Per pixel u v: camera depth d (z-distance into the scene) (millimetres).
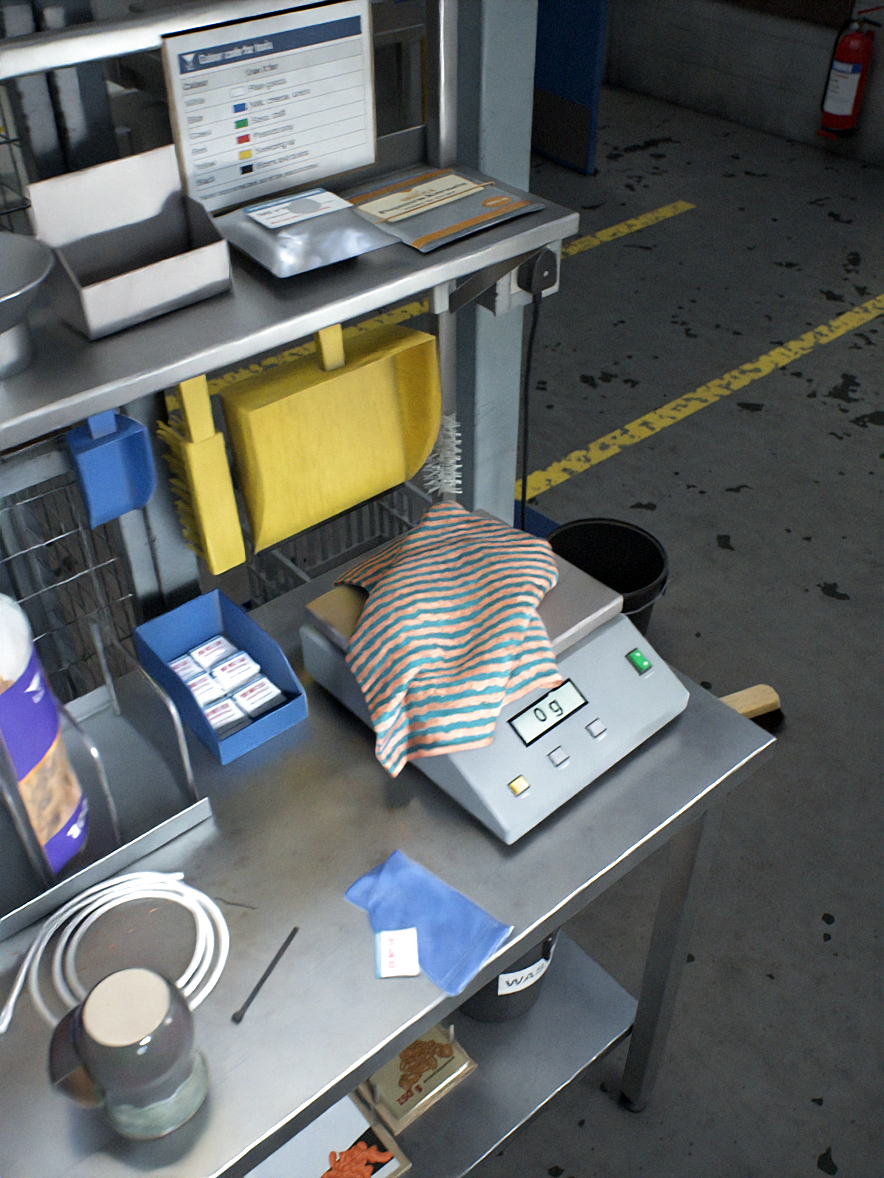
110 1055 828
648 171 4832
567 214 1102
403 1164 1482
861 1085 1794
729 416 3322
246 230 994
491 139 1250
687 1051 1839
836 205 4532
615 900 2058
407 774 1186
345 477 1314
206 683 1255
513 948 1038
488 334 1406
